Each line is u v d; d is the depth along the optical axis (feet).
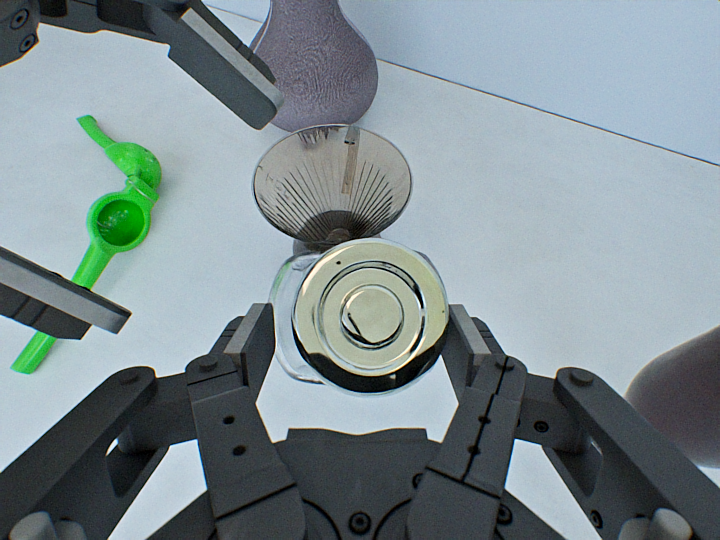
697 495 0.226
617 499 0.263
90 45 1.960
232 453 0.233
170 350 1.156
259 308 0.456
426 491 0.199
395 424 1.064
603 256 1.368
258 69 0.431
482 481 0.213
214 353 0.360
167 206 1.438
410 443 0.265
